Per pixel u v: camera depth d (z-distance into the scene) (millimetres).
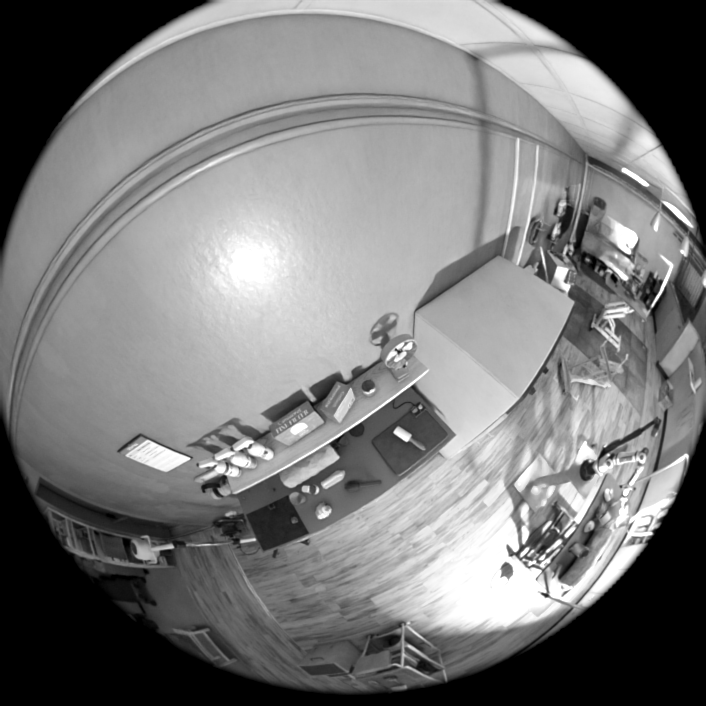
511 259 1386
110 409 380
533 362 685
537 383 1977
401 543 1313
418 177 563
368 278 715
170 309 406
